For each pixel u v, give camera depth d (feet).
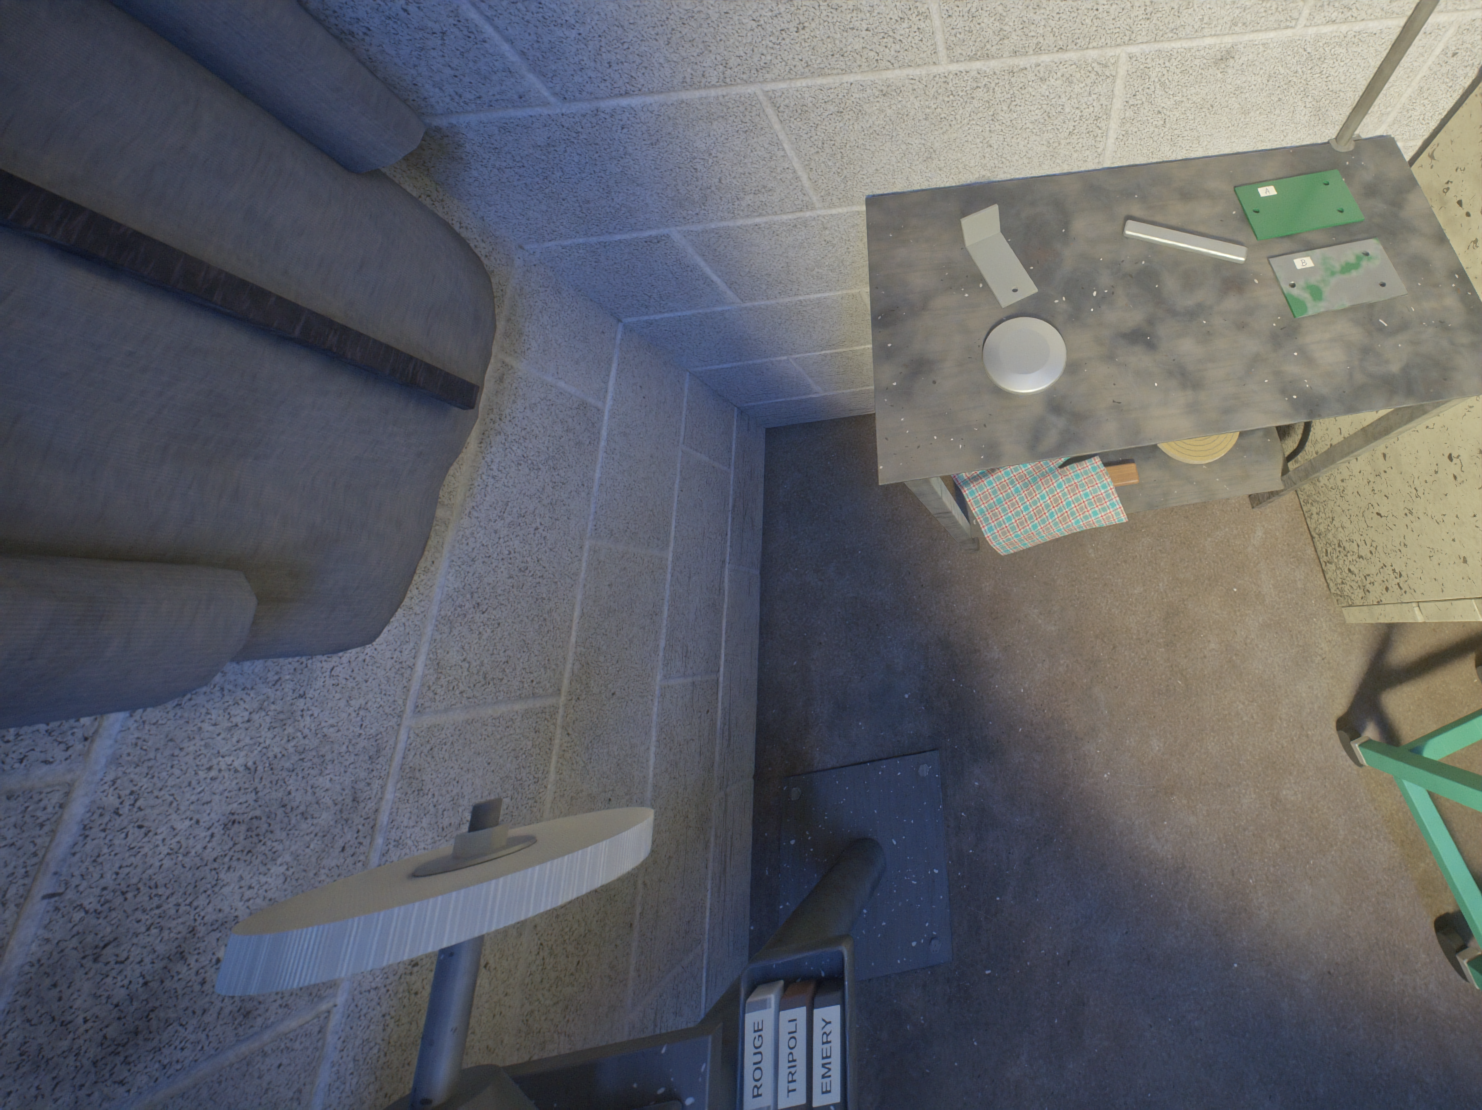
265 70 1.356
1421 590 3.275
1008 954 3.543
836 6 1.827
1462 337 2.302
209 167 1.273
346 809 1.647
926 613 4.312
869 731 4.007
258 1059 1.404
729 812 3.549
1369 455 3.575
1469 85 2.553
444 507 2.056
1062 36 2.040
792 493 4.663
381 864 1.713
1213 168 2.642
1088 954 3.545
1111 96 2.308
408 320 1.704
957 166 2.523
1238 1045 3.388
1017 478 3.974
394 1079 1.670
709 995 3.119
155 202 1.185
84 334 1.047
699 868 3.187
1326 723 4.044
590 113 2.028
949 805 3.841
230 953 1.002
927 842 3.730
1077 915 3.619
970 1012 3.437
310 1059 1.497
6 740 1.126
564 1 1.694
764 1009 1.902
